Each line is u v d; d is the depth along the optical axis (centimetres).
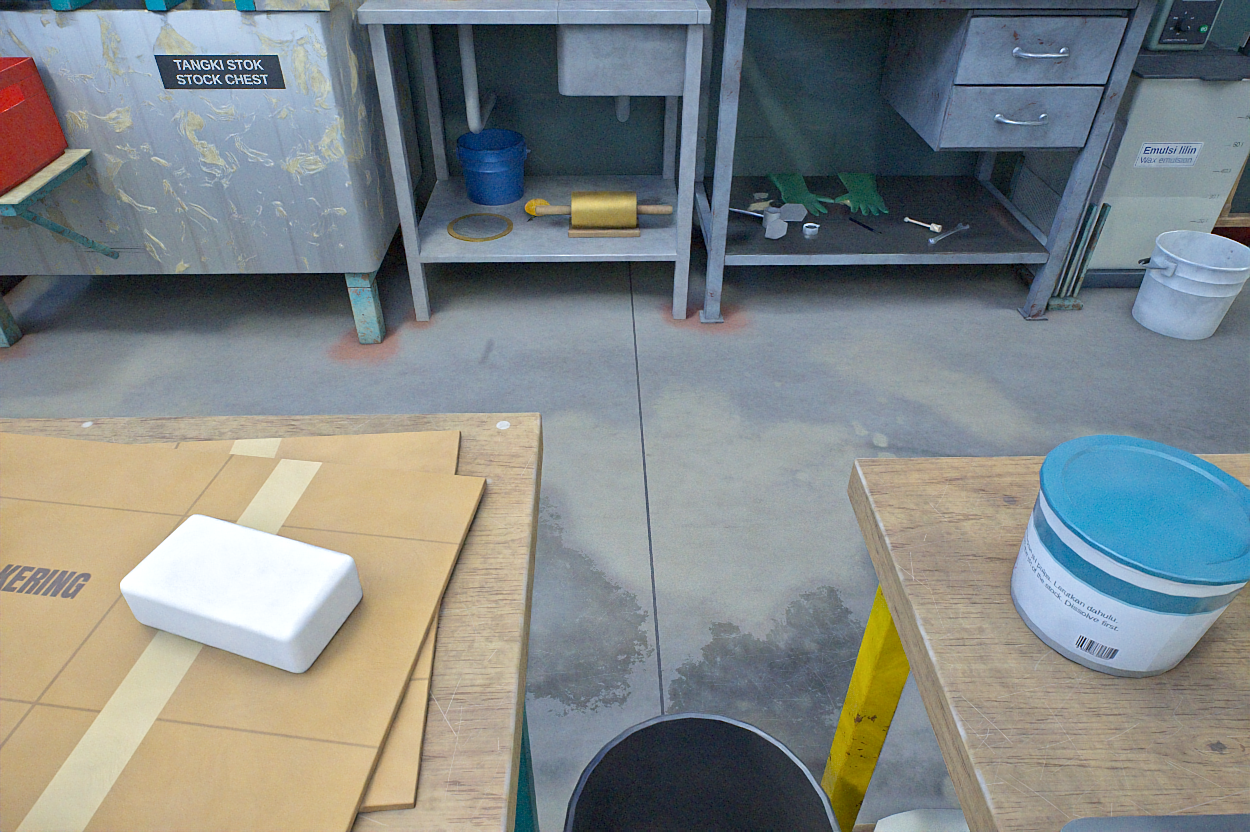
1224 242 224.7
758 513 168.7
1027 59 190.4
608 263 258.4
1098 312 235.4
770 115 256.7
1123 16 186.5
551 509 169.4
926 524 60.3
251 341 220.6
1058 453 51.3
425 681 43.0
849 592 152.1
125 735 39.8
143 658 43.3
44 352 215.7
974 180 261.2
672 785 82.1
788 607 149.2
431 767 39.8
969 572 56.6
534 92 250.7
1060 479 49.4
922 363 213.7
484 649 45.3
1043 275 224.3
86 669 42.7
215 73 175.4
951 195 251.3
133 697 41.4
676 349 218.5
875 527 61.3
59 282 246.5
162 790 37.6
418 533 50.7
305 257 201.8
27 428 60.8
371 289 210.2
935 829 71.1
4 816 36.6
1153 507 47.8
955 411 197.1
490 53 243.6
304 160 187.3
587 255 218.5
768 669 138.6
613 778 76.2
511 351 217.3
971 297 242.1
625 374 209.0
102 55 172.7
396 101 194.5
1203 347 220.7
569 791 121.5
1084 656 49.9
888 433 190.2
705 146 253.7
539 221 235.4
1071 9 185.8
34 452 56.7
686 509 169.6
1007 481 64.2
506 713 42.2
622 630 144.9
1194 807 43.5
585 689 135.3
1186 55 227.0
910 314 233.9
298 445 58.4
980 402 200.1
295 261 202.4
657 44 193.4
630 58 195.2
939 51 201.5
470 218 236.1
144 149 184.9
